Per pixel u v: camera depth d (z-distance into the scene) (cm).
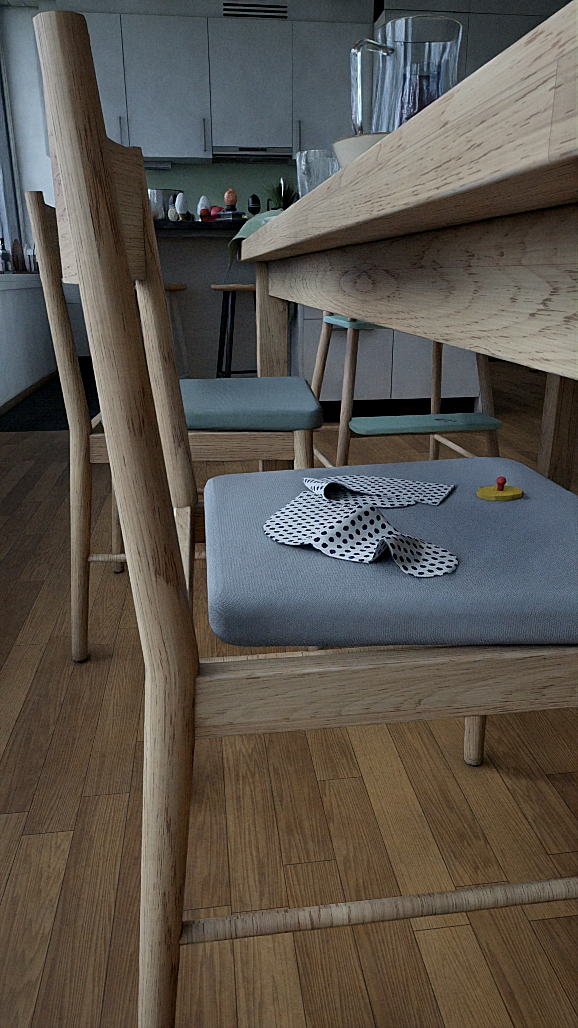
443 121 28.2
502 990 70.2
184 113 508.7
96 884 82.6
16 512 212.5
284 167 558.9
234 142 519.1
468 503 69.3
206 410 119.0
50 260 108.6
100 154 36.1
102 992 70.2
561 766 102.1
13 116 541.2
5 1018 67.7
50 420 347.1
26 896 81.0
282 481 76.8
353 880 83.0
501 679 50.0
